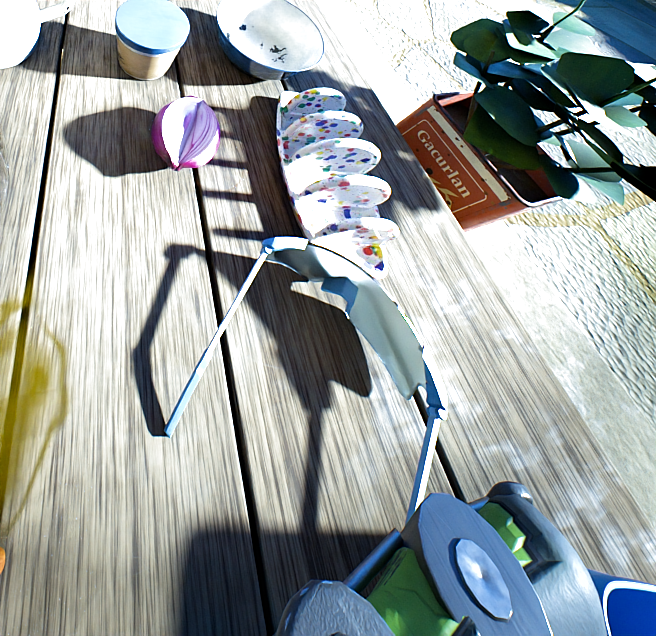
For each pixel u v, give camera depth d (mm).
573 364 441
